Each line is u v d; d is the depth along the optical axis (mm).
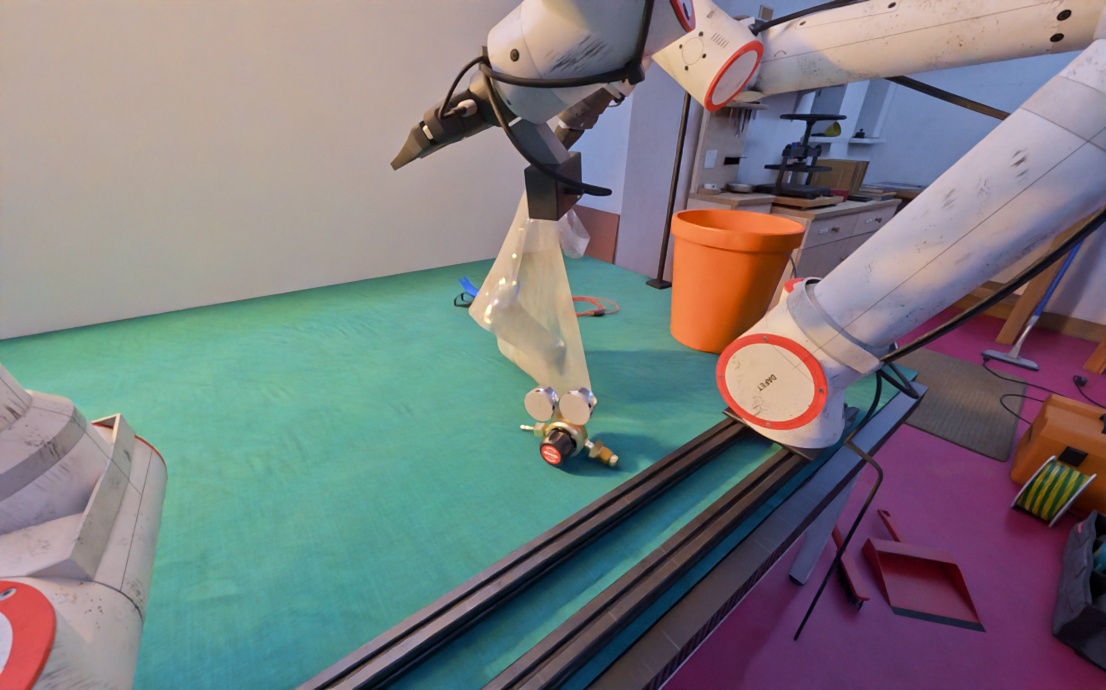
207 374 794
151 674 365
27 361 817
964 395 2111
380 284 1265
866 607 1149
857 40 447
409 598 430
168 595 426
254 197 1059
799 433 596
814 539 1118
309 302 1124
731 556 487
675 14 269
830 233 2364
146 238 968
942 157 3136
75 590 210
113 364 816
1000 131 320
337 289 1217
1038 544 1347
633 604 402
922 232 353
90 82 833
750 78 517
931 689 982
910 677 1003
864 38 443
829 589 1192
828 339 413
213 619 407
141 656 377
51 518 230
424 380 798
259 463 593
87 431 258
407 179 1265
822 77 489
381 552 476
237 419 678
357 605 423
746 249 778
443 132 349
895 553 1236
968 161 334
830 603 1156
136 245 963
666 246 1266
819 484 593
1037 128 296
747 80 505
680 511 540
